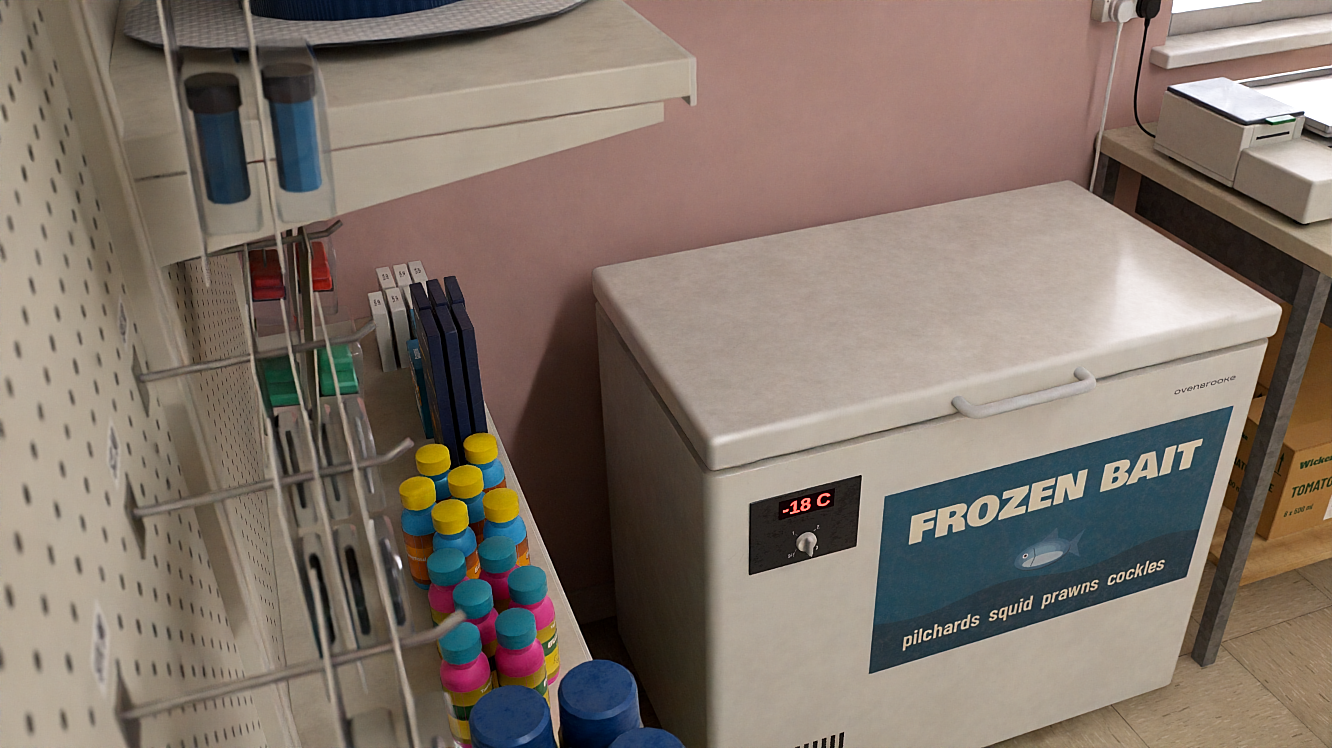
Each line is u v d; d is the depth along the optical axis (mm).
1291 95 2102
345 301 1919
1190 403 1817
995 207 2101
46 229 488
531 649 1047
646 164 1979
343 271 1892
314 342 667
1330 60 2382
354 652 461
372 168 735
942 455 1687
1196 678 2268
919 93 2091
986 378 1638
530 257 1993
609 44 801
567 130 766
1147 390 1767
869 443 1626
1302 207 1857
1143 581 2009
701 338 1743
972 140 2181
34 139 502
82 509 445
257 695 847
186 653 608
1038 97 2183
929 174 2186
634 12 868
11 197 438
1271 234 1906
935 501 1729
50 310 463
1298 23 2318
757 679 1795
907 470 1678
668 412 1697
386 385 1603
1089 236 1992
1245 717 2183
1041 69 2153
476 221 1927
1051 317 1765
